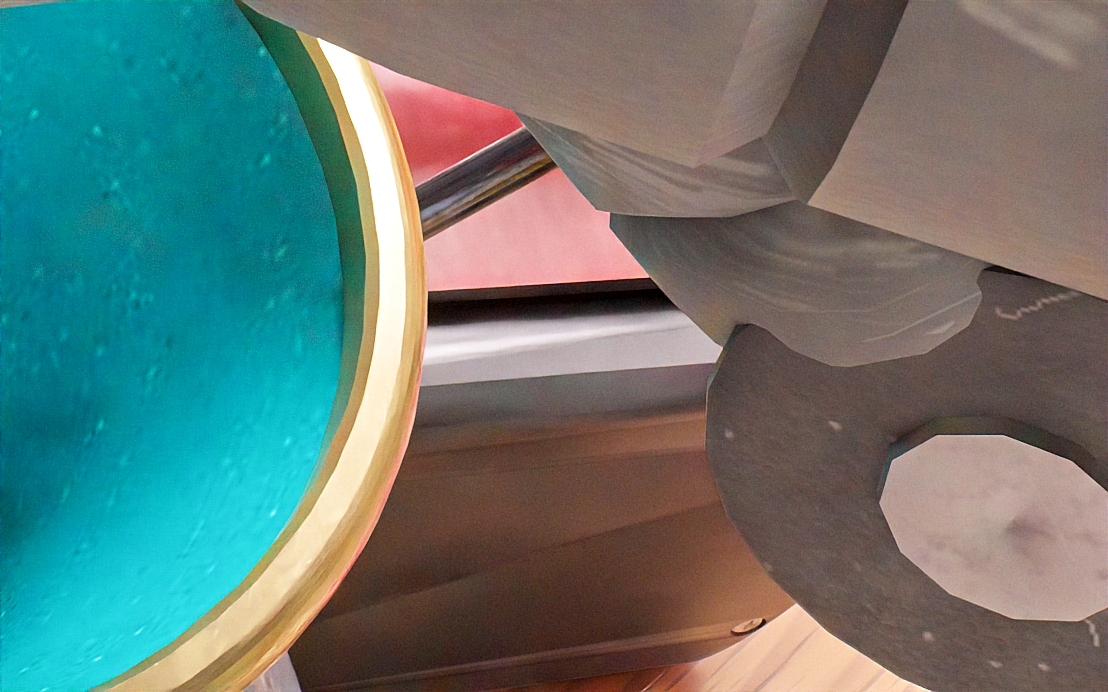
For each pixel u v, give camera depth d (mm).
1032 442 82
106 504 145
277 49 145
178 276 148
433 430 285
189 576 133
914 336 81
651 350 298
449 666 344
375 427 131
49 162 153
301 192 144
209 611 123
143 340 149
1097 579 84
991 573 86
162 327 148
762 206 80
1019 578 86
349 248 140
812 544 89
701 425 305
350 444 130
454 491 300
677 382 298
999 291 79
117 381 149
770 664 382
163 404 146
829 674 385
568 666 357
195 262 148
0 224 155
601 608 343
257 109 147
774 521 89
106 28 151
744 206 80
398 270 137
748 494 89
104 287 151
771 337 84
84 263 152
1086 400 81
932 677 91
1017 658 89
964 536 85
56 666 133
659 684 373
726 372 86
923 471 84
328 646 326
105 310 151
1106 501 82
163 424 145
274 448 137
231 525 135
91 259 152
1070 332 79
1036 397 81
